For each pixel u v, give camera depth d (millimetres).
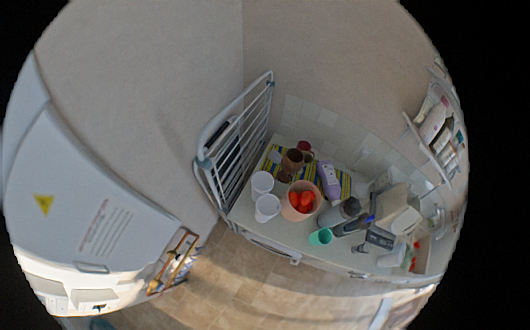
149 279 602
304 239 557
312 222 595
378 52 220
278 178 718
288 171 603
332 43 331
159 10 163
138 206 286
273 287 1072
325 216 516
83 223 150
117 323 598
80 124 168
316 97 579
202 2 227
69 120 139
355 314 618
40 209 60
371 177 683
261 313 913
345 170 735
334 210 457
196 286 1102
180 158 545
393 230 379
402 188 357
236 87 688
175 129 455
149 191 449
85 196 152
